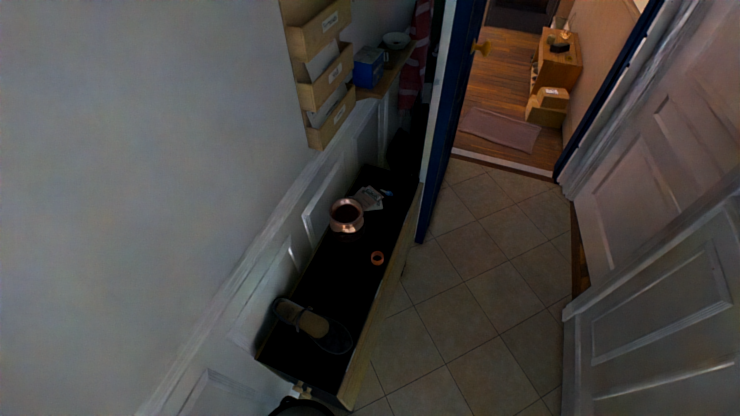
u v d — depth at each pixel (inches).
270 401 43.73
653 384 35.47
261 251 30.88
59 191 13.02
